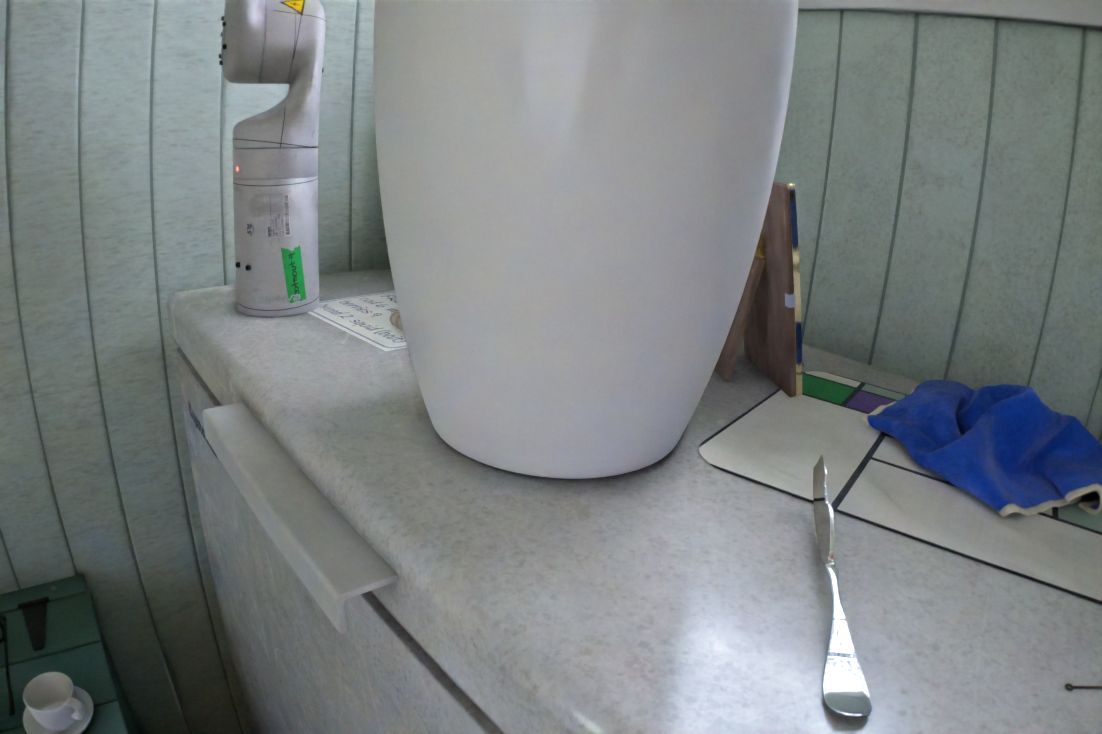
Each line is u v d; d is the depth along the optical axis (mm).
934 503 369
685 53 269
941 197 636
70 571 784
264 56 575
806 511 360
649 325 326
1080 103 493
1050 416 387
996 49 547
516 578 291
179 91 720
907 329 696
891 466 417
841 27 678
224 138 780
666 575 299
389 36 308
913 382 600
